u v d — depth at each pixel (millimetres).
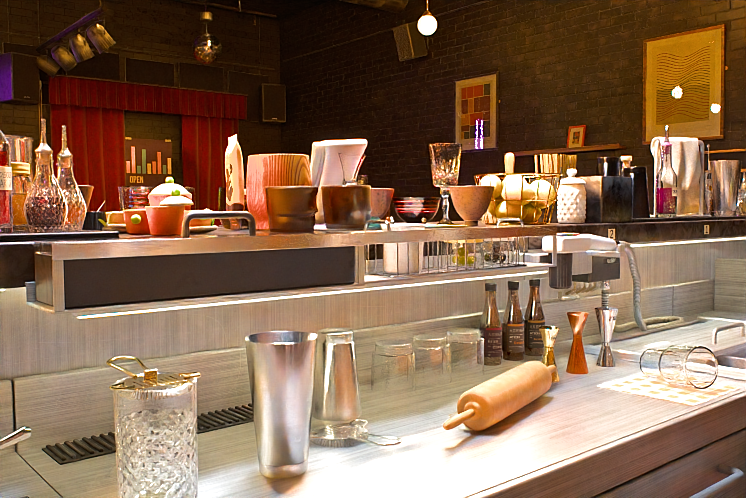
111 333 1104
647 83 5548
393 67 7803
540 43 6313
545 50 6277
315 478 897
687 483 1157
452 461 954
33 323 1032
